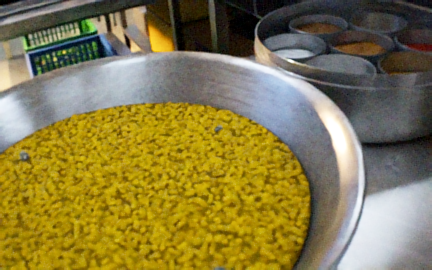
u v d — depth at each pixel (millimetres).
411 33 518
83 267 298
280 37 541
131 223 332
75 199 364
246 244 302
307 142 377
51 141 450
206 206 337
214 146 406
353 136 320
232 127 435
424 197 343
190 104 492
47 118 488
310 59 467
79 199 364
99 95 509
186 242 307
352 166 296
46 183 387
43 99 489
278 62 444
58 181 386
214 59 484
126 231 324
